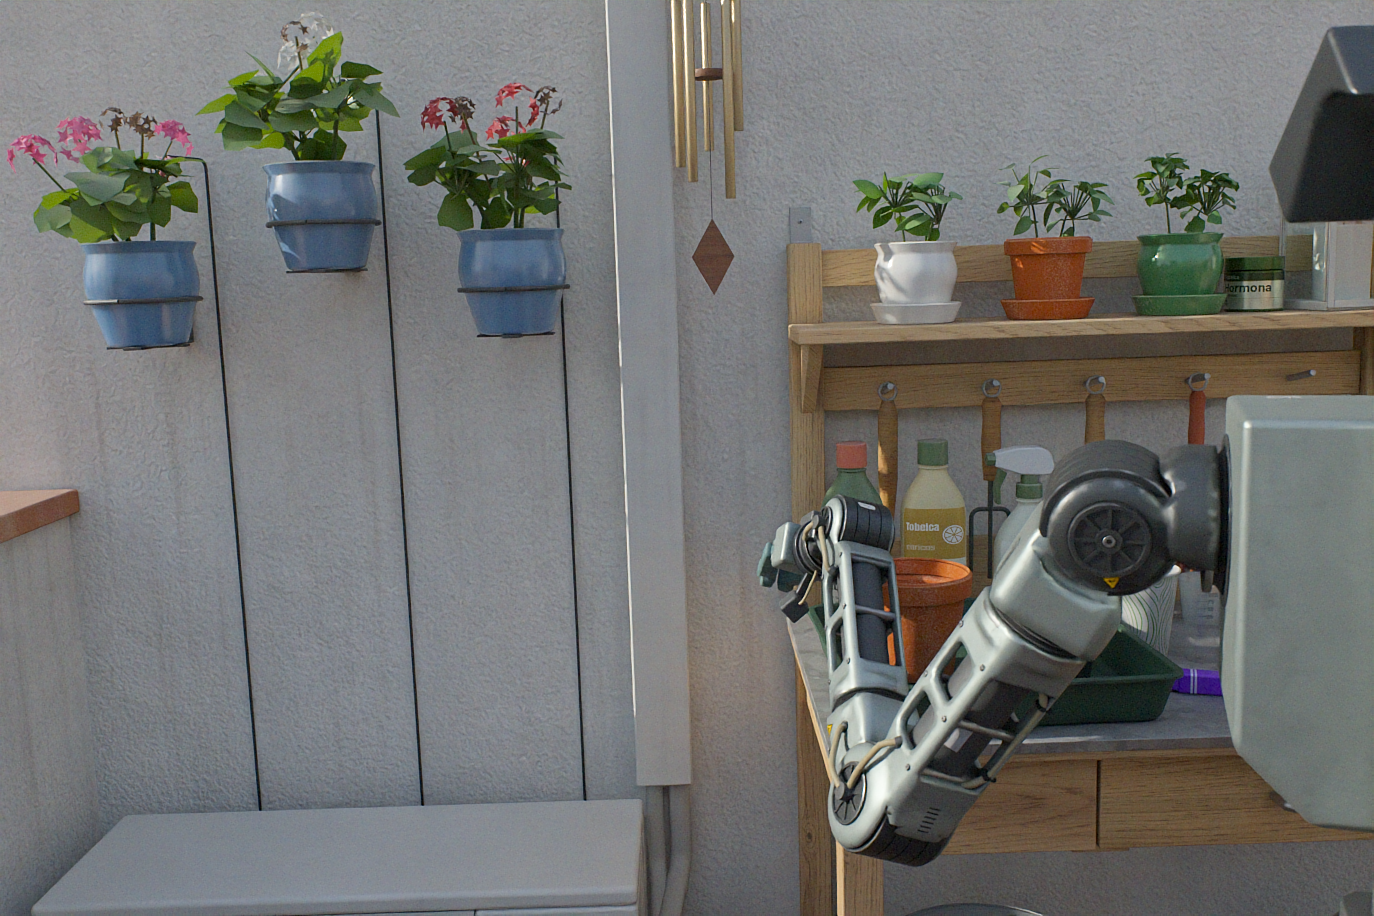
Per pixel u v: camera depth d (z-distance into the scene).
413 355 1.765
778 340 1.764
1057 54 1.710
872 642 1.202
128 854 1.657
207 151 1.725
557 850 1.628
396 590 1.813
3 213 1.736
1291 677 0.812
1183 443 1.787
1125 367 1.726
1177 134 1.726
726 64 1.562
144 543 1.802
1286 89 1.718
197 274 1.633
